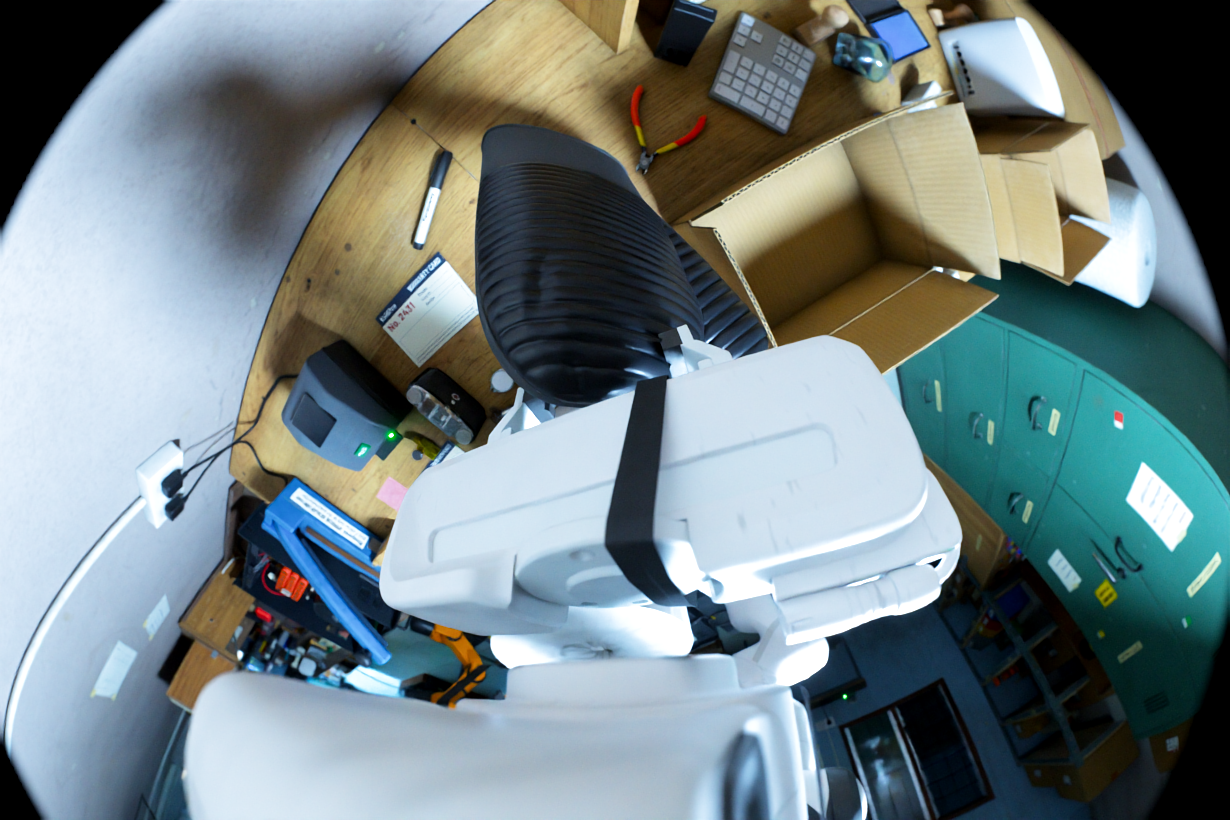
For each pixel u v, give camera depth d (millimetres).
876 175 272
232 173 160
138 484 282
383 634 971
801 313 442
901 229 302
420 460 620
